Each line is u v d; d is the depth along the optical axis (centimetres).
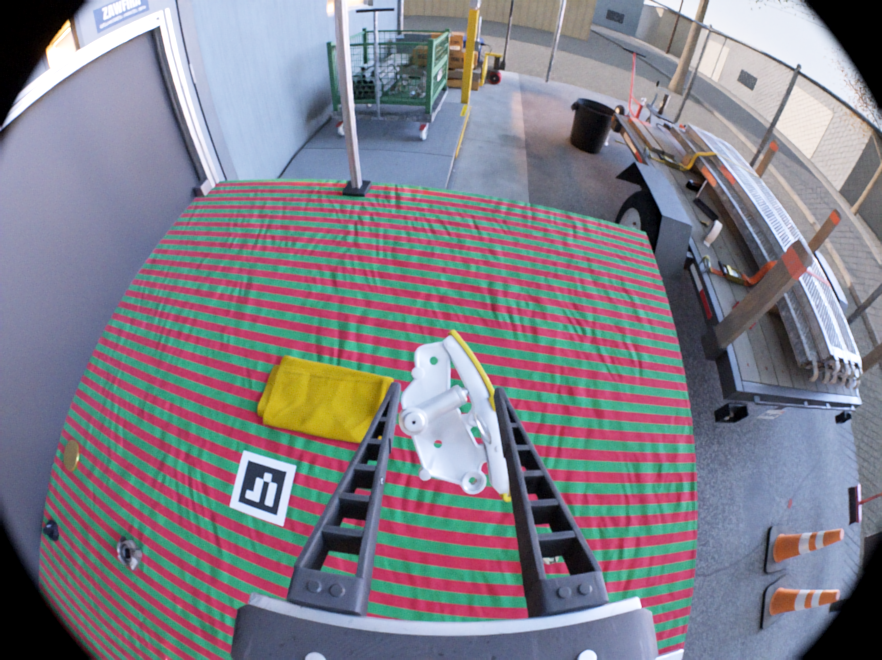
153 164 57.1
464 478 19.1
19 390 25.6
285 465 43.6
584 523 41.3
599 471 45.7
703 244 130.1
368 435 14.5
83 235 41.2
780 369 93.8
